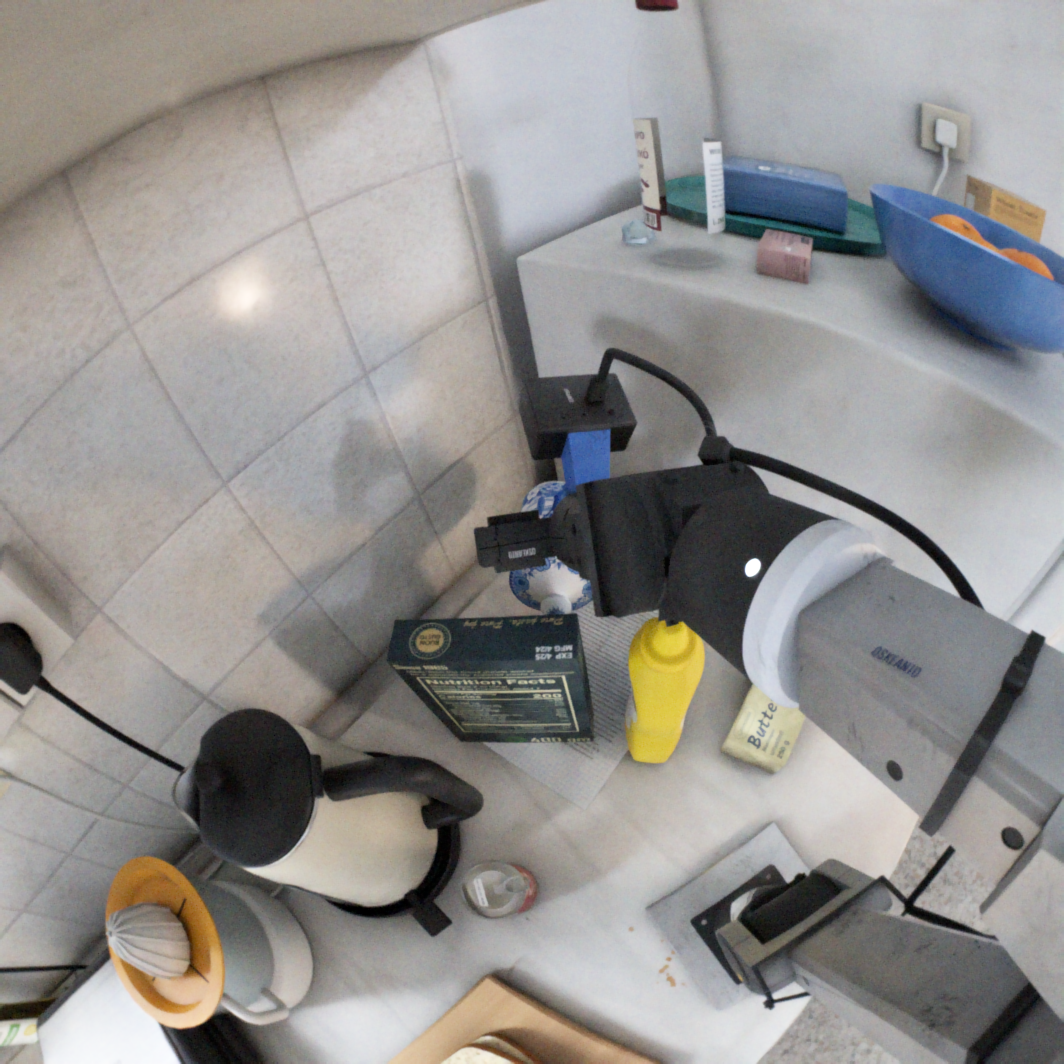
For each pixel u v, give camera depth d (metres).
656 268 0.361
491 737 0.465
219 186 0.224
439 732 0.495
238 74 0.160
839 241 0.360
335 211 0.302
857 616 0.104
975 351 0.242
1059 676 0.052
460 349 0.467
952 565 0.141
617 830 0.400
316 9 0.112
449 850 0.391
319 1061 0.237
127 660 0.307
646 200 0.328
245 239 0.262
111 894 0.237
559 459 0.610
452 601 0.604
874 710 0.086
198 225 0.229
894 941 0.113
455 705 0.401
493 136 0.371
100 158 0.144
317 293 0.329
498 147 0.382
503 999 0.285
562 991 0.298
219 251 0.252
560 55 0.355
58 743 0.254
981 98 0.258
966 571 0.293
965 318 0.229
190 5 0.061
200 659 0.370
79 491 0.237
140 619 0.310
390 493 0.479
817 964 0.137
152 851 0.363
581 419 0.308
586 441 0.311
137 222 0.192
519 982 0.309
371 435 0.432
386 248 0.353
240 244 0.261
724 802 0.396
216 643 0.380
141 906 0.225
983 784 0.052
